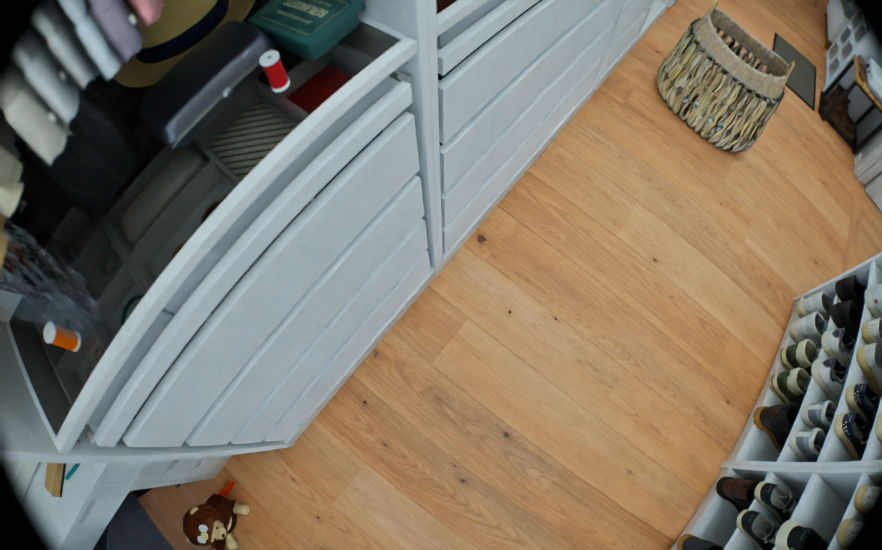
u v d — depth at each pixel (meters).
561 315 1.413
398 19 0.501
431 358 1.369
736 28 1.322
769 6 2.149
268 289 0.614
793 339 1.291
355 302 0.968
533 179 1.575
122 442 0.499
